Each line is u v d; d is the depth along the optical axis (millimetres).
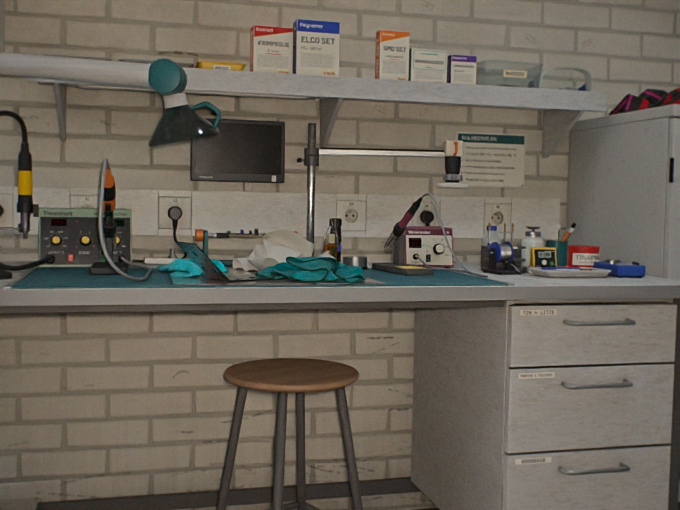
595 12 2474
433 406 2167
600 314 1781
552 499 1781
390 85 2064
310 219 2196
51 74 1632
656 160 2058
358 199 2282
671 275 2022
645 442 1830
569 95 2189
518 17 2414
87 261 1930
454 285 1677
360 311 2351
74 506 2127
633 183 2152
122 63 1624
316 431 2342
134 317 2195
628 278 1939
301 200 2243
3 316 2115
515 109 2430
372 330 2367
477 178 2405
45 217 1910
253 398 2290
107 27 2132
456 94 2109
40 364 2146
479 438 1881
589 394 1787
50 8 2094
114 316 2182
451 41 2368
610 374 1796
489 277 1893
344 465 2371
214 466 2277
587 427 1791
